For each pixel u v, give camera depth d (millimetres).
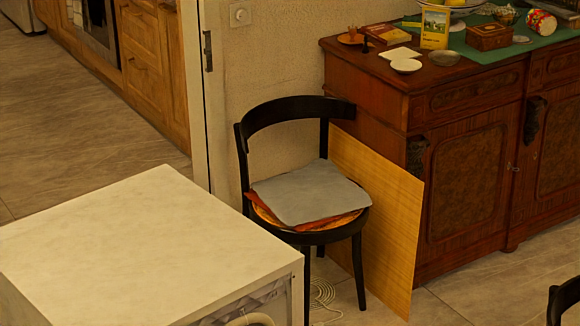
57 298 2119
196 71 3220
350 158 3453
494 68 3255
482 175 3476
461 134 3295
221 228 2372
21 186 4302
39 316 2092
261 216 3199
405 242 3272
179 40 3965
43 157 4552
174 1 3895
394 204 3277
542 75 3386
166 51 4228
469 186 3459
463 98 3232
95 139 4717
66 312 2073
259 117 3292
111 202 2494
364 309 3440
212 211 2446
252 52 3261
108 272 2207
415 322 3382
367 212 3241
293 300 2300
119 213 2444
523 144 3506
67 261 2250
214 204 2478
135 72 4658
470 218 3545
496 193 3568
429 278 3523
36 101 5137
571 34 3377
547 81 3451
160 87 4418
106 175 4383
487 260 3724
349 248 3605
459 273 3647
